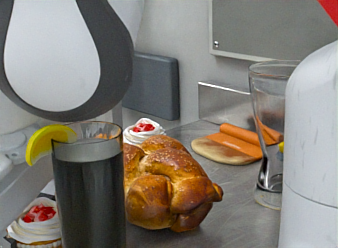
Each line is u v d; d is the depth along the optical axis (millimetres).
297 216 419
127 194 647
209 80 1058
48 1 370
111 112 1115
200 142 928
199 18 1042
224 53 995
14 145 558
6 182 548
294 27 879
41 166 596
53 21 373
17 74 387
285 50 901
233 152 880
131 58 401
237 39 967
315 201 403
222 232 659
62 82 385
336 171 385
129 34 410
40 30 374
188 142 950
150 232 664
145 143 767
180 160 690
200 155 892
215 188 683
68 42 376
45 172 604
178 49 1100
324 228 400
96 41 381
